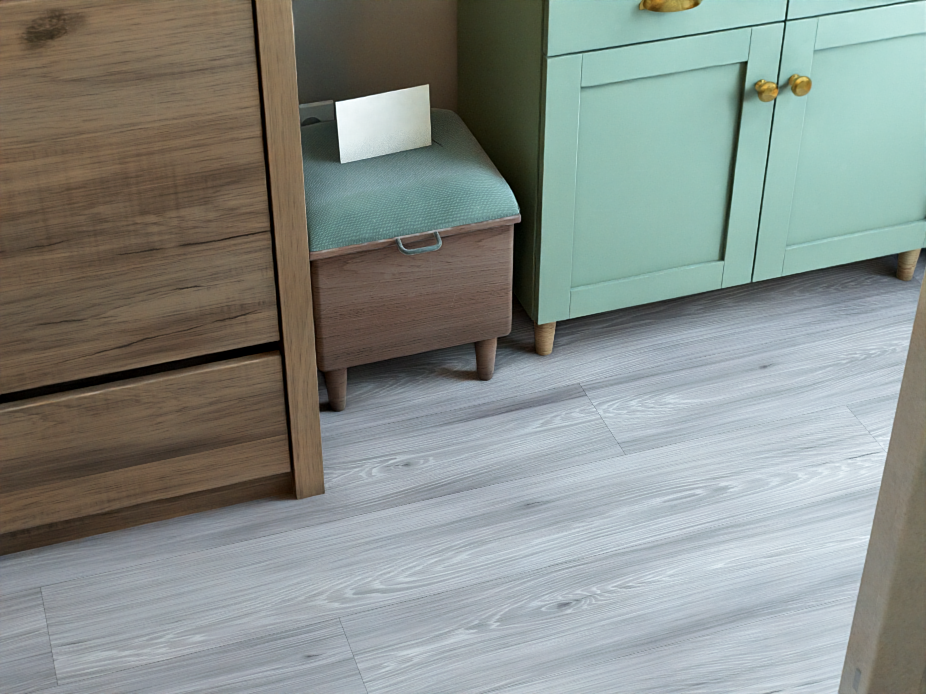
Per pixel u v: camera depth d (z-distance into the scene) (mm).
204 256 2109
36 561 2298
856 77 2524
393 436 2525
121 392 2190
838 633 2184
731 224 2603
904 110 2595
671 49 2370
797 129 2535
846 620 2204
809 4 2405
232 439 2301
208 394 2241
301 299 2196
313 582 2263
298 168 2076
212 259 2116
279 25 1952
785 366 2672
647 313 2796
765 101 2444
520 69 2420
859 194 2668
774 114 2503
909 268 2857
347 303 2429
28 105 1909
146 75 1936
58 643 2170
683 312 2799
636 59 2360
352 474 2451
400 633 2184
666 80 2409
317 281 2389
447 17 2693
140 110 1960
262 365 2242
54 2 1847
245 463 2334
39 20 1853
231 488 2375
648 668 2133
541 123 2386
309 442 2347
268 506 2392
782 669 2132
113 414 2207
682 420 2557
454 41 2724
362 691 2101
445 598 2238
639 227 2555
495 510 2385
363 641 2173
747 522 2363
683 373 2657
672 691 2101
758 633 2184
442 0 2672
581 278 2576
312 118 2717
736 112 2486
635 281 2606
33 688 2106
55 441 2201
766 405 2588
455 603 2230
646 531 2348
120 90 1936
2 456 2187
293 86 2006
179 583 2262
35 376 2130
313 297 2411
